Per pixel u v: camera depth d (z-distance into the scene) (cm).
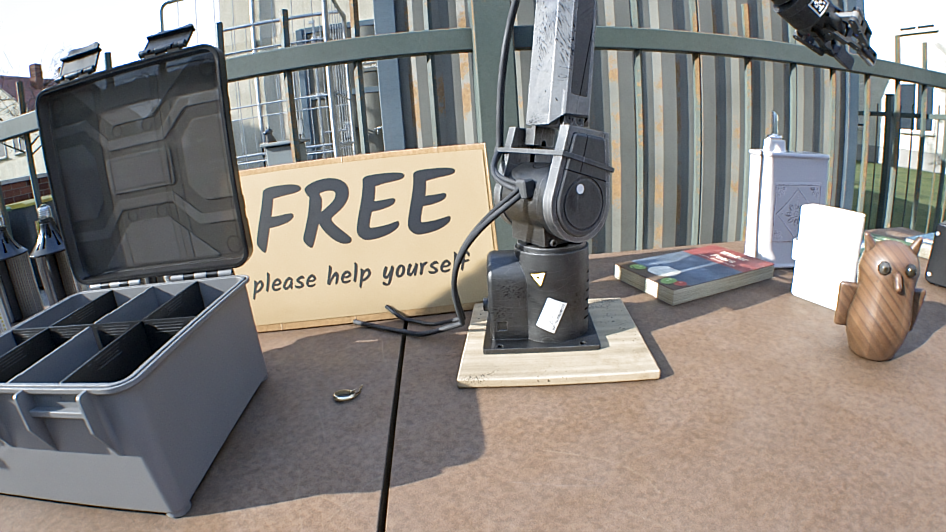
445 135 170.5
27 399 18.0
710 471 23.9
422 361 40.2
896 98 73.3
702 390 32.0
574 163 33.6
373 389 36.0
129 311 31.5
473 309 48.9
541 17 34.6
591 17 33.5
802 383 30.7
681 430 28.0
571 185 34.0
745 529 19.3
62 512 20.4
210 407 27.3
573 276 37.5
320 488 25.0
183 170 34.5
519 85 166.7
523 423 30.6
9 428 18.8
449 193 50.7
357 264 49.2
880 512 17.8
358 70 63.7
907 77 71.0
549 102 34.5
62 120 31.3
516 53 163.2
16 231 322.3
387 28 154.8
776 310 43.8
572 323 38.7
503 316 39.5
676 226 189.6
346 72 242.1
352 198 49.4
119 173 33.7
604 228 188.2
